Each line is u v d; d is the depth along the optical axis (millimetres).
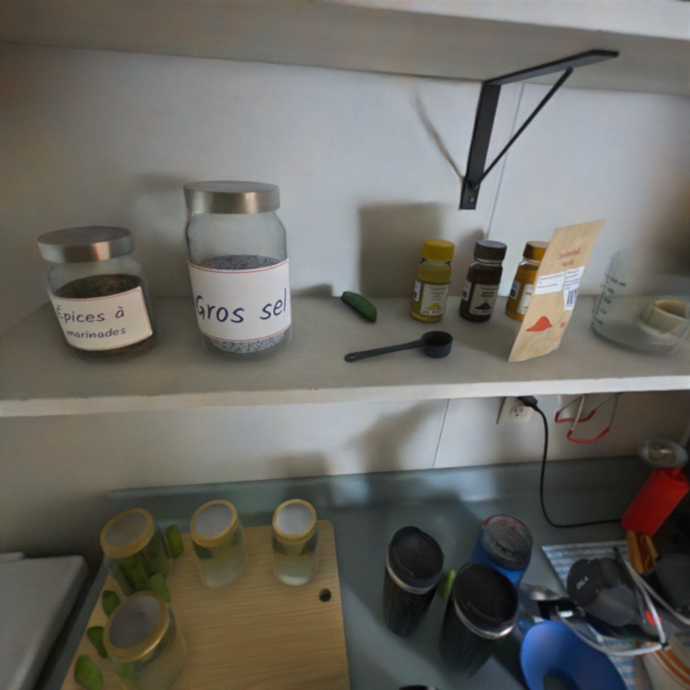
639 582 429
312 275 535
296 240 507
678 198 542
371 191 486
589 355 430
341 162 464
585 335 475
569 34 243
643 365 415
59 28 300
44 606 593
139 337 375
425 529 750
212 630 566
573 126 475
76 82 394
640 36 239
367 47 308
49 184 439
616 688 499
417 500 802
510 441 771
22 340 401
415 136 459
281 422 670
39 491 684
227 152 444
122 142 426
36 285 496
